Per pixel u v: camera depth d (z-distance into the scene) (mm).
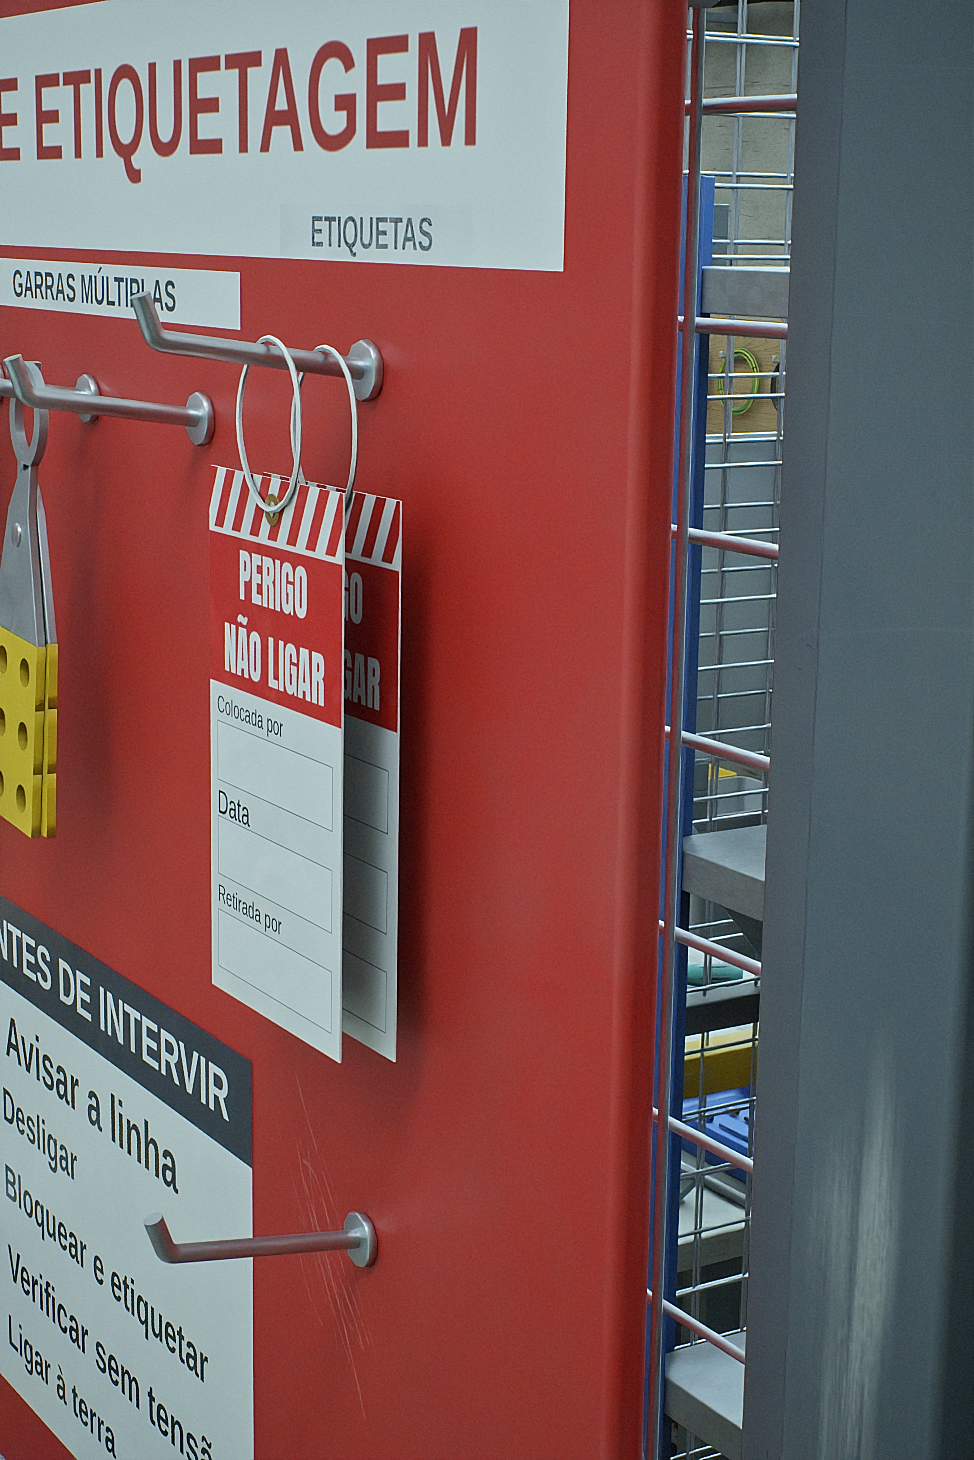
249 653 637
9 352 840
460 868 610
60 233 790
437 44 580
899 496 477
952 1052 481
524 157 553
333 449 646
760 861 1664
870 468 484
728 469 1868
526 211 555
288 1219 716
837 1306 519
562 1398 593
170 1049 779
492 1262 616
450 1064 624
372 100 609
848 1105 510
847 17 477
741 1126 2455
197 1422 790
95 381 777
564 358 548
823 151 506
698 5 543
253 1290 743
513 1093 599
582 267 538
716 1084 1955
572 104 536
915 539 475
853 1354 516
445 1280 638
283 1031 707
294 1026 635
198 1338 782
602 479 540
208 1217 766
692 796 1729
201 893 747
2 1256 939
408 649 622
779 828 541
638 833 548
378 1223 667
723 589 1888
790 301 520
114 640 786
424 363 601
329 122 630
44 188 798
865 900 498
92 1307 861
